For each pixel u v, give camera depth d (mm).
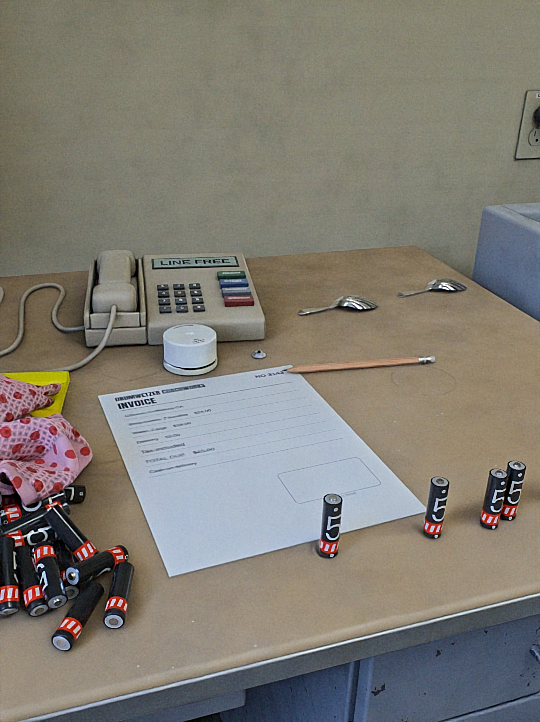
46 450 589
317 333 905
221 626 479
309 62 1135
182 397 749
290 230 1248
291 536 559
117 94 1068
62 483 554
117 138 1095
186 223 1185
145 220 1162
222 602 498
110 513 580
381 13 1137
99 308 833
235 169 1172
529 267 1087
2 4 975
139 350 848
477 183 1323
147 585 511
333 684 600
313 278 1084
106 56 1042
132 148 1108
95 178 1110
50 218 1114
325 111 1177
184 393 756
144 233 1170
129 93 1073
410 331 918
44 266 1143
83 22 1014
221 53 1089
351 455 662
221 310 878
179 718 523
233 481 621
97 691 433
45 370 797
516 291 1124
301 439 683
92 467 636
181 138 1124
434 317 962
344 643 478
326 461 652
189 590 507
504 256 1142
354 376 804
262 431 694
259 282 1062
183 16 1051
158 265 974
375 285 1064
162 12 1040
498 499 561
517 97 1274
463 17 1181
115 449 662
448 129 1259
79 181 1104
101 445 667
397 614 493
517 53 1238
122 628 475
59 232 1128
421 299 1019
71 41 1020
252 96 1130
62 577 497
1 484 527
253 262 1142
